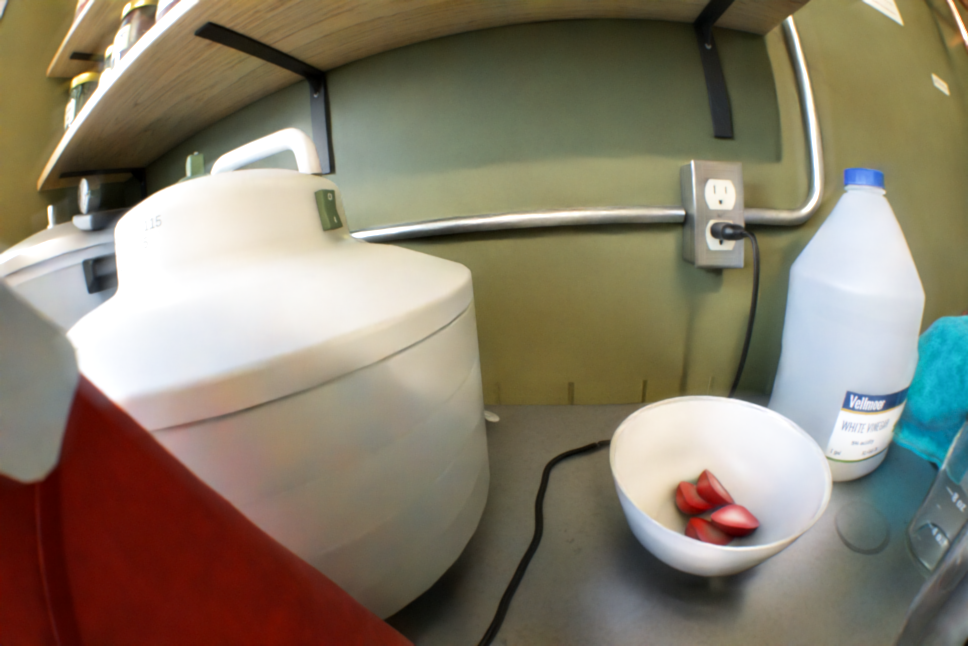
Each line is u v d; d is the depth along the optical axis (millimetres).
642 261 344
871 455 155
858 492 154
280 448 105
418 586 158
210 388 90
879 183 141
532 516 251
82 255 225
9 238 254
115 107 234
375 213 397
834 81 204
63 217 371
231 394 94
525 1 248
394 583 145
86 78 252
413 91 345
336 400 117
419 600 184
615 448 220
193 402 88
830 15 165
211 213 143
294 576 60
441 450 164
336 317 125
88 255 231
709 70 257
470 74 326
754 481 202
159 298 122
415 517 151
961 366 91
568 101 313
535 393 417
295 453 109
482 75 324
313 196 187
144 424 81
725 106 265
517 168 347
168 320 107
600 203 338
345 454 121
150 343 97
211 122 402
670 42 263
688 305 343
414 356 144
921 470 118
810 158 246
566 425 368
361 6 233
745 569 126
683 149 298
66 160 273
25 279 171
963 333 94
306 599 58
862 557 101
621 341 374
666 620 139
